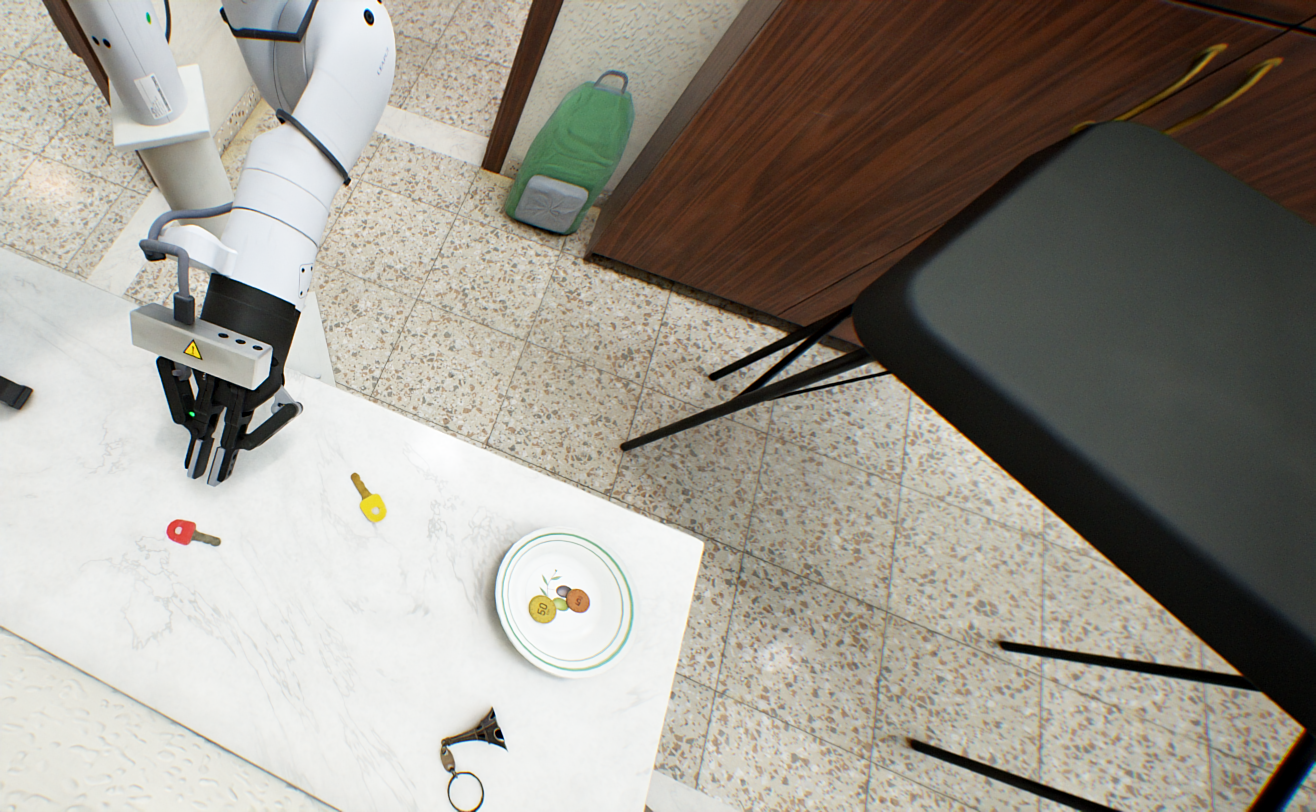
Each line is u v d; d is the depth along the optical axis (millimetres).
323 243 1407
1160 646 1069
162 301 1349
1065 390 487
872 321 556
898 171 851
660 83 1081
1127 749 1009
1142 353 499
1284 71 588
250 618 350
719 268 1196
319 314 1319
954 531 1148
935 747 972
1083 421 476
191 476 344
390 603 353
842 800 983
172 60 528
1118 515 469
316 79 248
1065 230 547
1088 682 1048
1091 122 696
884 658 1063
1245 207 556
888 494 1175
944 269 531
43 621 350
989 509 1163
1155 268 531
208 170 643
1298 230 546
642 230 1189
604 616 341
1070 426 475
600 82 1131
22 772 229
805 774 997
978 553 1132
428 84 1601
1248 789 986
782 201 983
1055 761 1002
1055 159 580
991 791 987
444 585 357
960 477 1188
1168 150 582
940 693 1042
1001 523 1153
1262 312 513
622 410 1244
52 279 440
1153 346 501
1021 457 504
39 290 436
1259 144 649
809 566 1124
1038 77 678
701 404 1249
